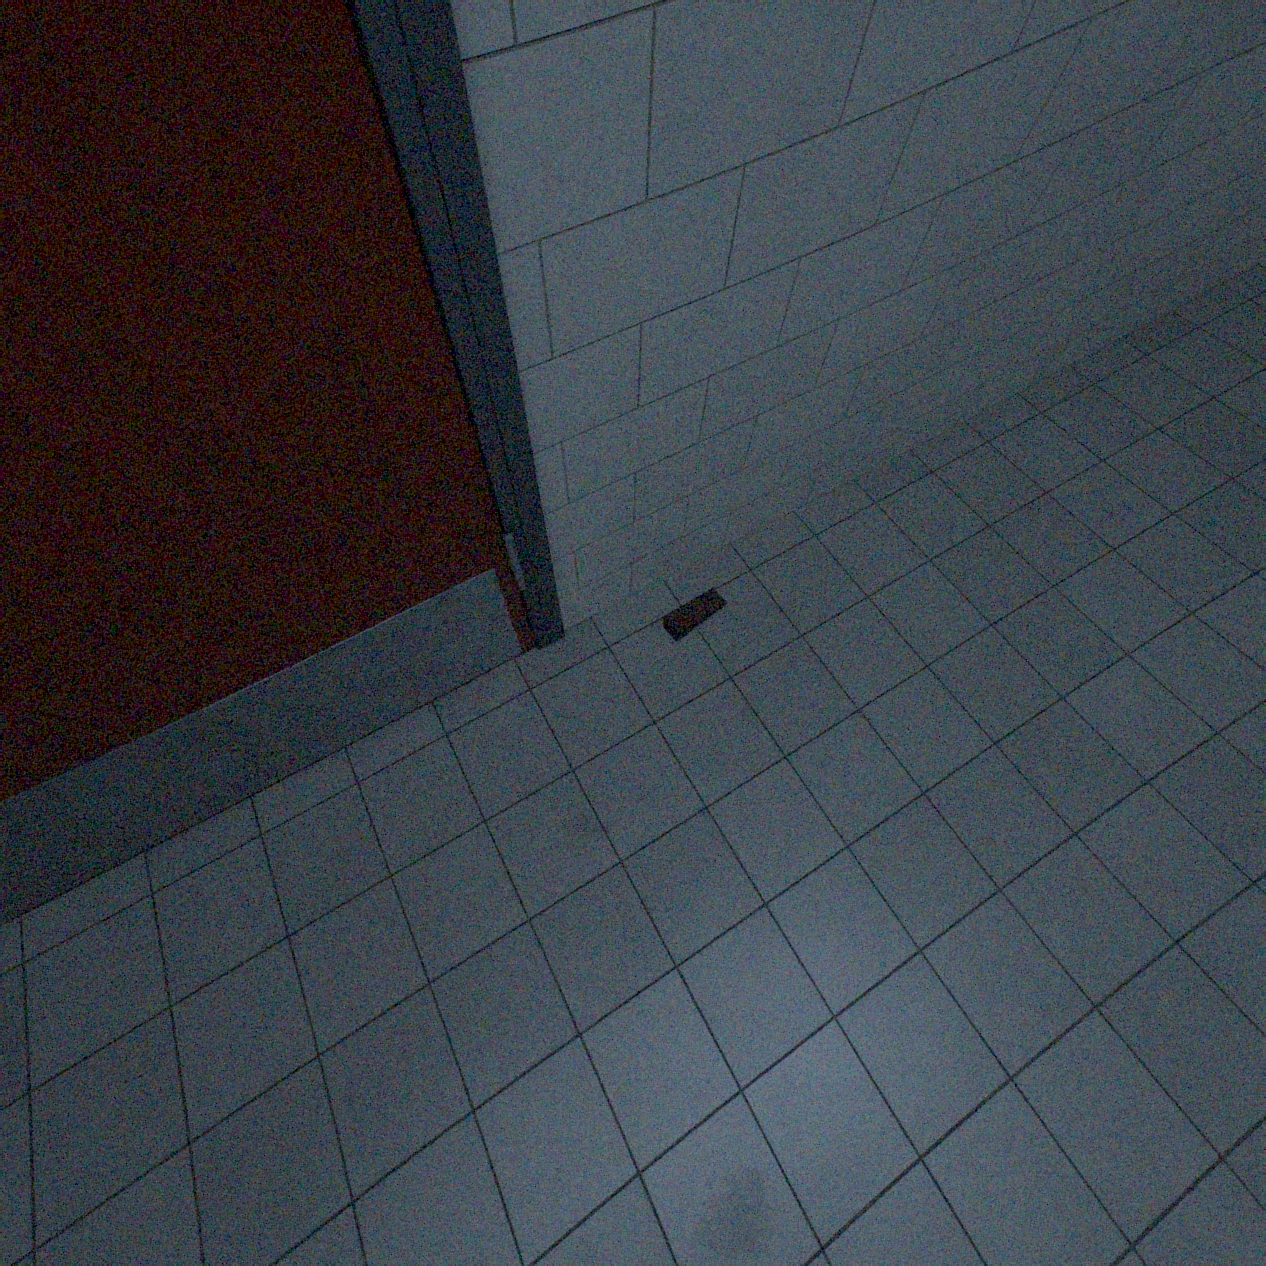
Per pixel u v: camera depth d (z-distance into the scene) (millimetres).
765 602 992
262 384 405
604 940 769
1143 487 1092
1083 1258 643
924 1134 682
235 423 416
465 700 918
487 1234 647
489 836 828
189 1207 663
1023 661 941
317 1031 728
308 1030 728
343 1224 653
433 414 495
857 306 699
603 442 653
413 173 354
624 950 764
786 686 925
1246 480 1094
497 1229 649
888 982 746
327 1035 726
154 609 504
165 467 415
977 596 994
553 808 845
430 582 671
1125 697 913
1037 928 773
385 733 895
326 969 757
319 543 540
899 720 899
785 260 581
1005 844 818
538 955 762
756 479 908
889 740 885
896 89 502
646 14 368
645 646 957
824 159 515
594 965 756
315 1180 669
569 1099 696
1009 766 866
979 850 815
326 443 464
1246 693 915
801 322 668
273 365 399
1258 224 1168
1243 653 944
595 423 622
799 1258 638
